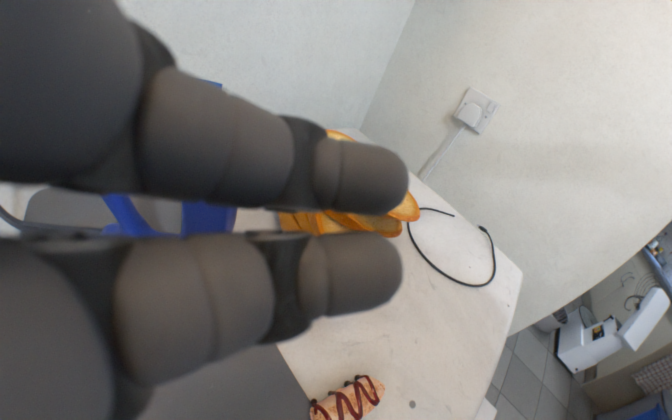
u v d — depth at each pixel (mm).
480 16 421
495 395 948
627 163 297
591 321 1234
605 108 305
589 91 319
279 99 492
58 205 165
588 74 310
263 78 431
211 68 350
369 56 568
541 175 436
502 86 445
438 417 164
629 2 194
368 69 601
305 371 168
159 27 250
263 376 152
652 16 171
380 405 163
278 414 135
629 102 266
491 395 945
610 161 323
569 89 347
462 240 381
